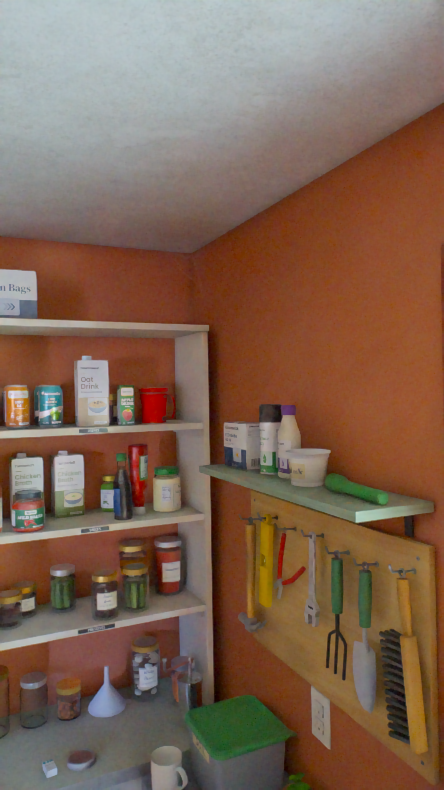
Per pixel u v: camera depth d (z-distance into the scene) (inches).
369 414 45.66
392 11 29.02
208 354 74.41
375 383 44.95
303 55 32.65
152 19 29.28
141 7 28.37
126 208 59.27
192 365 72.29
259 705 59.44
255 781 53.33
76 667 72.48
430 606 39.30
